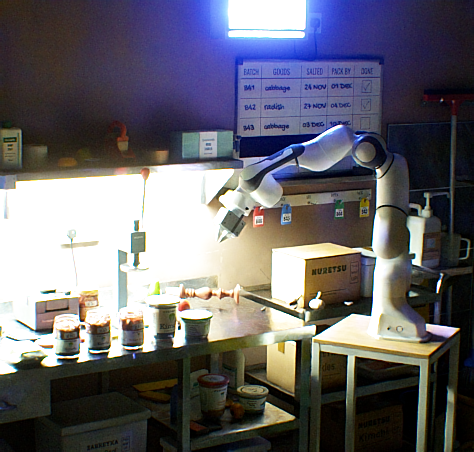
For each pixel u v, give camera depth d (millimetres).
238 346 3892
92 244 4330
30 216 4174
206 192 4540
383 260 3923
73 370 3563
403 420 5169
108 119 4281
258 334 3930
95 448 3774
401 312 3872
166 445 4155
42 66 4105
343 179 4811
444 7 5086
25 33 4050
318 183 4742
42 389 3549
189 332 3843
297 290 4446
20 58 4055
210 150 4307
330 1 4744
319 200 4870
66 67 4155
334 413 4739
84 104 4218
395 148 5053
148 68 4337
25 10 4036
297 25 4595
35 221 4188
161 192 4456
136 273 4454
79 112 4212
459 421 5264
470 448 5166
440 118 5181
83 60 4187
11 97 4060
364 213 4968
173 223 4508
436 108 5158
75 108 4201
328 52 4781
